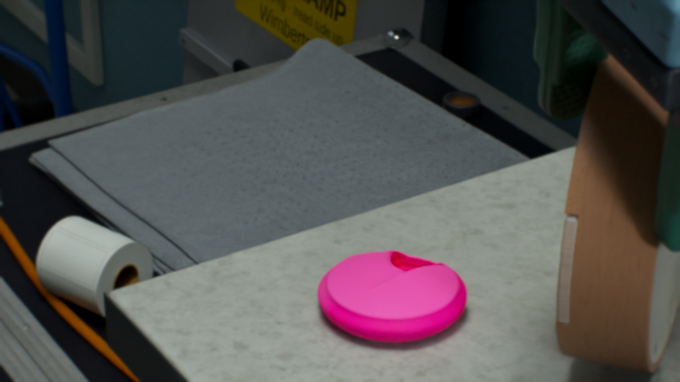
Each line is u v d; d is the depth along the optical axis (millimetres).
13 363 1206
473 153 1419
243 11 2081
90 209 1395
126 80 2664
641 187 689
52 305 1268
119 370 1201
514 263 860
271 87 1566
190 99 1546
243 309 825
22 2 2946
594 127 700
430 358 788
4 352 1218
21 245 1352
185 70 2238
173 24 2452
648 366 736
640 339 715
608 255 697
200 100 1544
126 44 2625
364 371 779
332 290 808
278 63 1644
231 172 1428
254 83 1574
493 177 939
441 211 907
